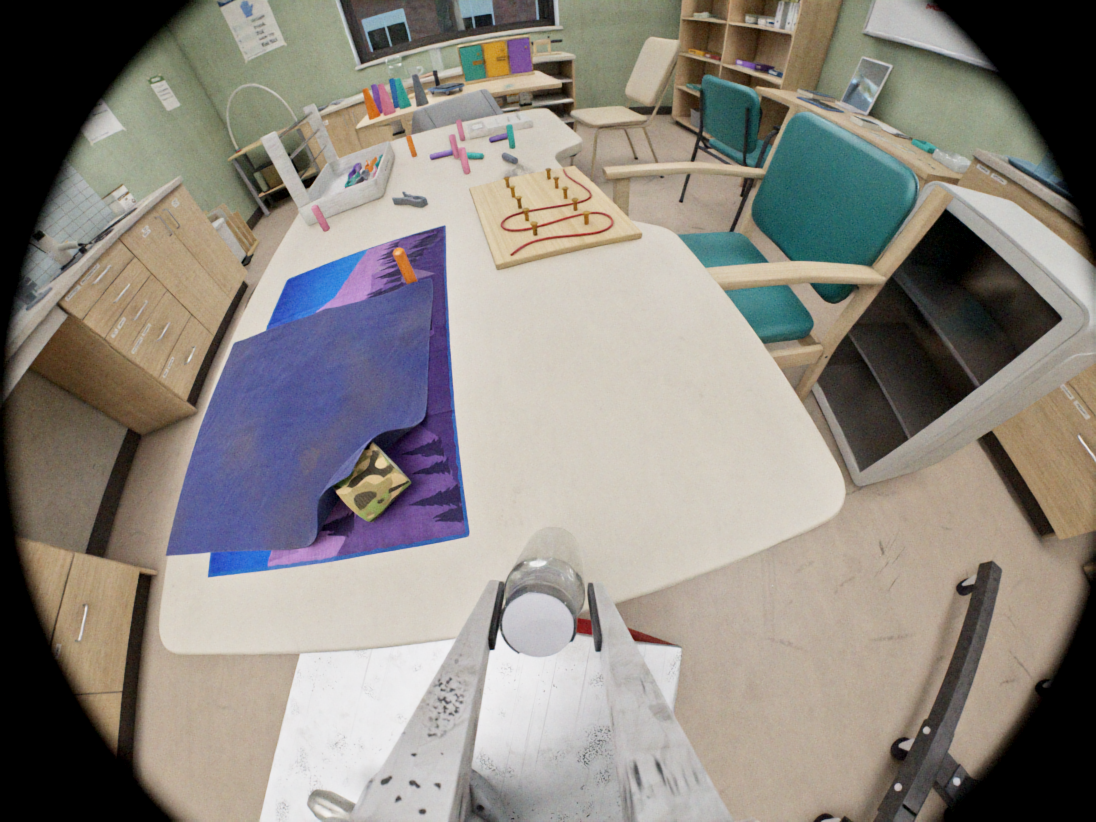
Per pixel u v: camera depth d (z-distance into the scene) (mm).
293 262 560
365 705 241
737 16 1701
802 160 731
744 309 857
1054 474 711
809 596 877
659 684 245
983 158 696
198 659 826
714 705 760
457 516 292
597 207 519
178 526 293
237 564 271
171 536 286
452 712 72
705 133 2696
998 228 421
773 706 732
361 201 644
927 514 937
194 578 263
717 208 2000
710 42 2323
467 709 74
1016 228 423
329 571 270
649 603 929
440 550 278
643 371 358
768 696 749
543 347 383
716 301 407
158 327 1206
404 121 2501
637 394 344
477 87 1654
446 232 535
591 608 122
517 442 326
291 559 275
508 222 510
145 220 1095
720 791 629
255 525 292
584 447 319
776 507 275
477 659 92
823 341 858
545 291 432
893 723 629
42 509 781
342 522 293
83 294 804
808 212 772
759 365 353
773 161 833
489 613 114
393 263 501
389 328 418
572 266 455
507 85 1586
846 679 730
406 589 262
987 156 680
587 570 264
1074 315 315
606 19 2352
